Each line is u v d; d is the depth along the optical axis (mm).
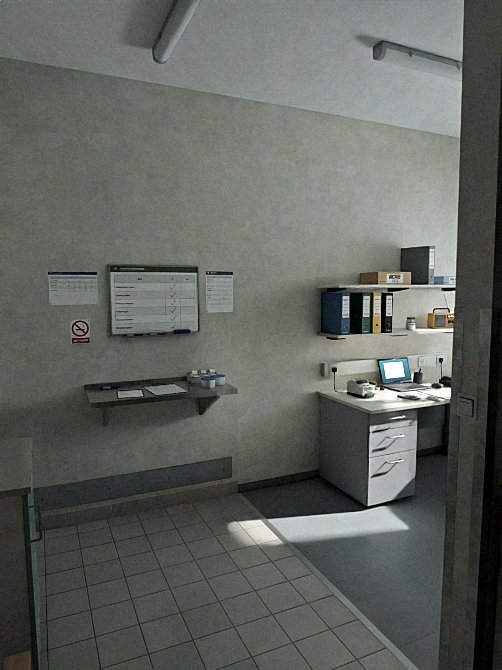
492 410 1543
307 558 2714
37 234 2873
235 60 2781
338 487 3612
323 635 2101
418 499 3468
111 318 3083
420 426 4223
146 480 3273
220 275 3385
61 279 2949
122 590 2427
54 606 2300
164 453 3332
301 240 3638
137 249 3130
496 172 1462
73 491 3075
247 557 2728
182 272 3257
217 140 3291
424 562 2662
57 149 2876
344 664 1936
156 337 3235
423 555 2733
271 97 3325
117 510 3221
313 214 3661
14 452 1917
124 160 3045
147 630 2137
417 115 3674
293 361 3703
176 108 3153
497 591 1607
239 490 3597
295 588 2440
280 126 3480
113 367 3133
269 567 2627
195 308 3319
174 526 3093
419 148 4038
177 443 3366
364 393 3532
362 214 3852
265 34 2496
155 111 3098
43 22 2361
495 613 1651
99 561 2690
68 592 2410
